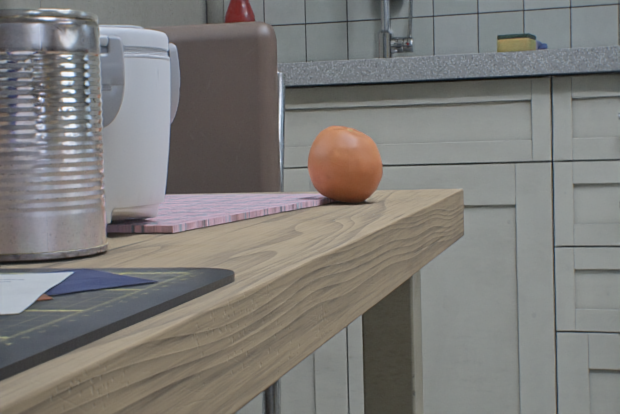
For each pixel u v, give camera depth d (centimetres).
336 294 61.9
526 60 223.7
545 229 228.3
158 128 74.5
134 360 36.2
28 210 59.7
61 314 40.2
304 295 55.6
